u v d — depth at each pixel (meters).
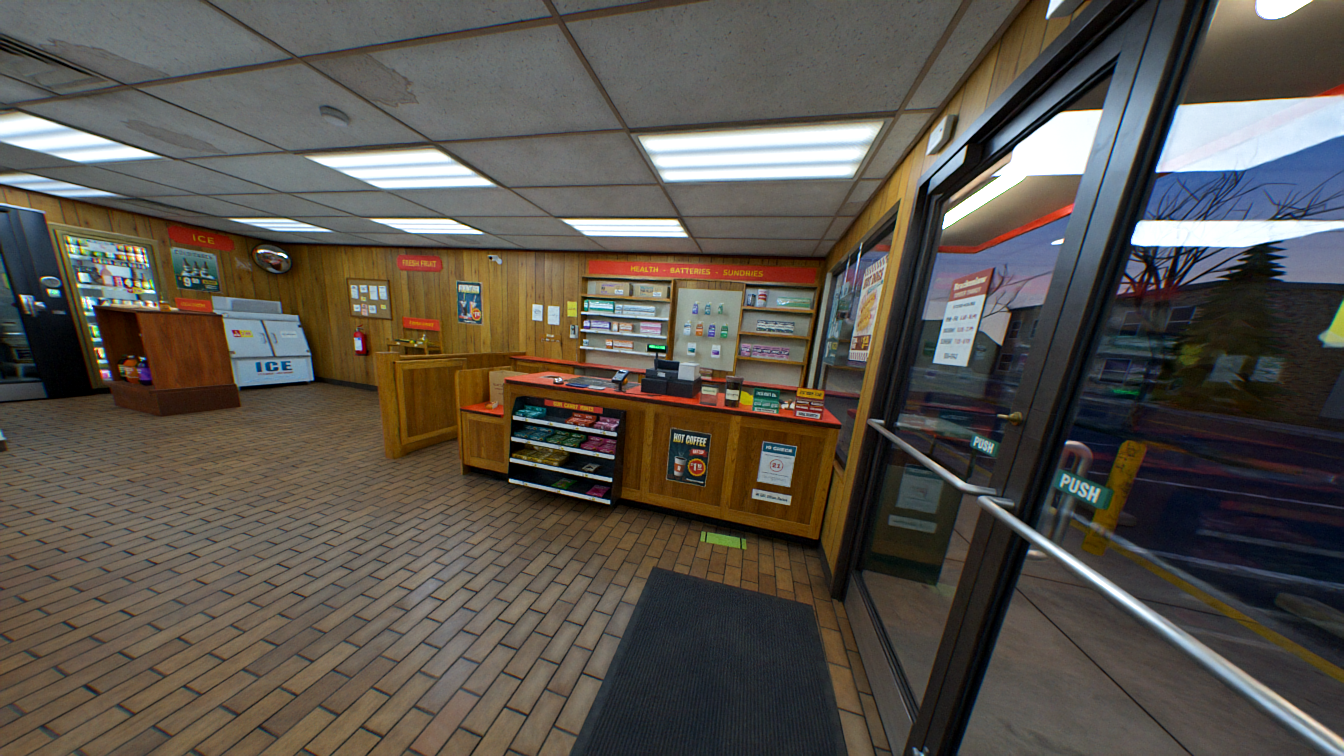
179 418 3.801
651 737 1.178
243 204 3.647
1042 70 0.845
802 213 2.559
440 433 3.629
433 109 1.663
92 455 2.807
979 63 1.136
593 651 1.482
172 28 1.295
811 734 1.229
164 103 1.819
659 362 2.737
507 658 1.418
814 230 2.907
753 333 3.874
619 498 2.749
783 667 1.476
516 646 1.474
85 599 1.518
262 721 1.135
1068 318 0.731
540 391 2.675
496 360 4.413
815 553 2.328
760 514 2.394
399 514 2.360
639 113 1.557
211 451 3.065
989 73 1.069
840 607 1.859
